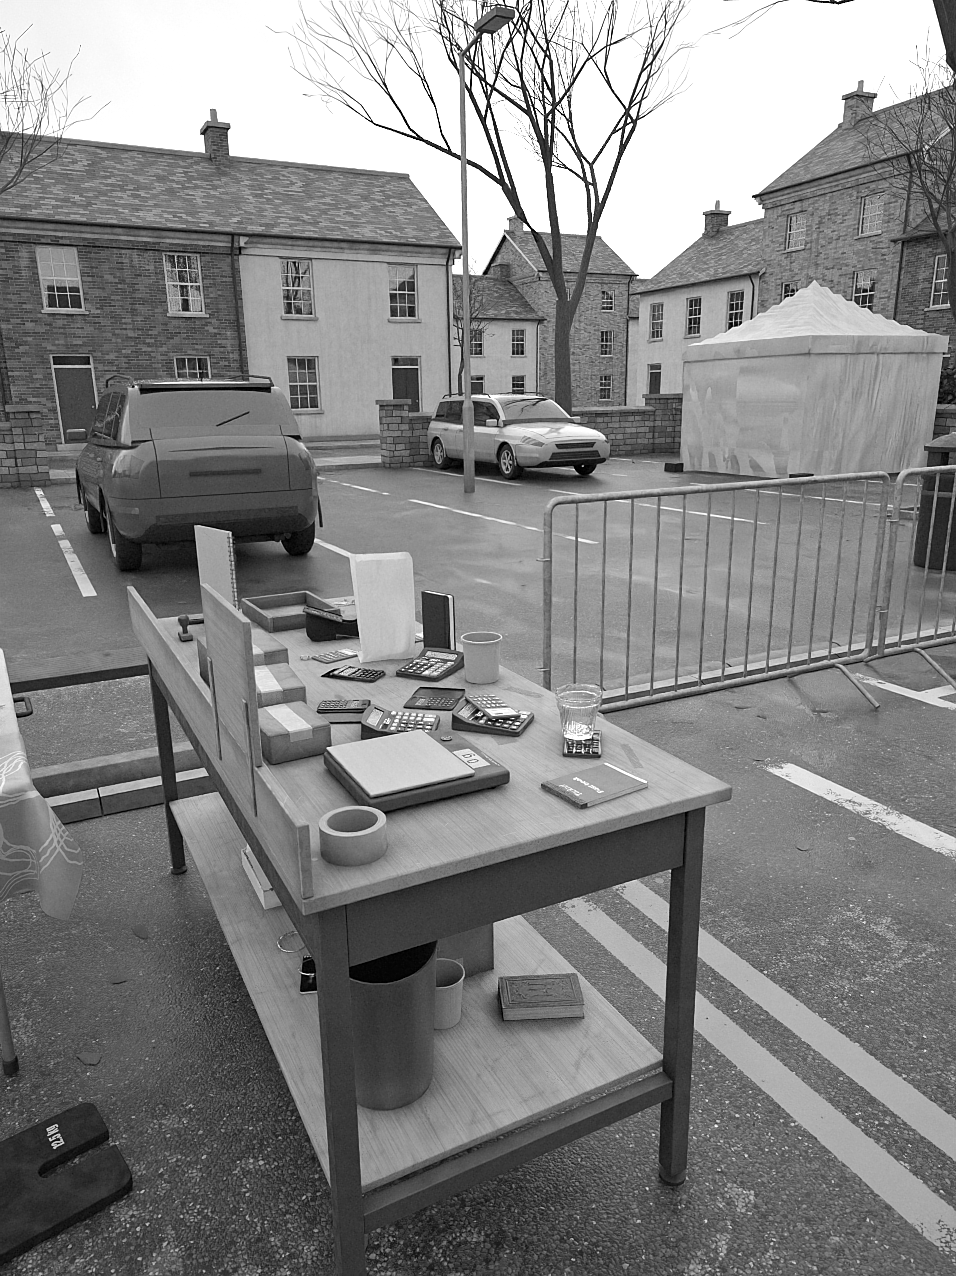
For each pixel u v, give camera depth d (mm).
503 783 1553
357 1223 1438
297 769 1652
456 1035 1812
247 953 2091
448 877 1368
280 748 1671
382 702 2004
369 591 2243
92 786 3574
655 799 1505
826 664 4505
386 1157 1530
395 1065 1585
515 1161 1573
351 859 1306
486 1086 1679
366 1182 1483
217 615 1489
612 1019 1851
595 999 1912
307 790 1563
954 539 7473
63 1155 1854
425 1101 1647
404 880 1291
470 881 1388
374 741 1665
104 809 3398
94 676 3658
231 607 1411
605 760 1668
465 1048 1776
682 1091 1725
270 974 2014
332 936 1294
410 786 1475
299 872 1214
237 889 2363
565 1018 1851
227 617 1416
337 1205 1417
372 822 1375
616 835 1503
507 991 1886
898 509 4473
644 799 1506
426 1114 1618
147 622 2389
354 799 1525
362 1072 1599
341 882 1266
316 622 2483
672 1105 1728
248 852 2215
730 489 3965
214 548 2576
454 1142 1557
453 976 1882
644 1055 1751
